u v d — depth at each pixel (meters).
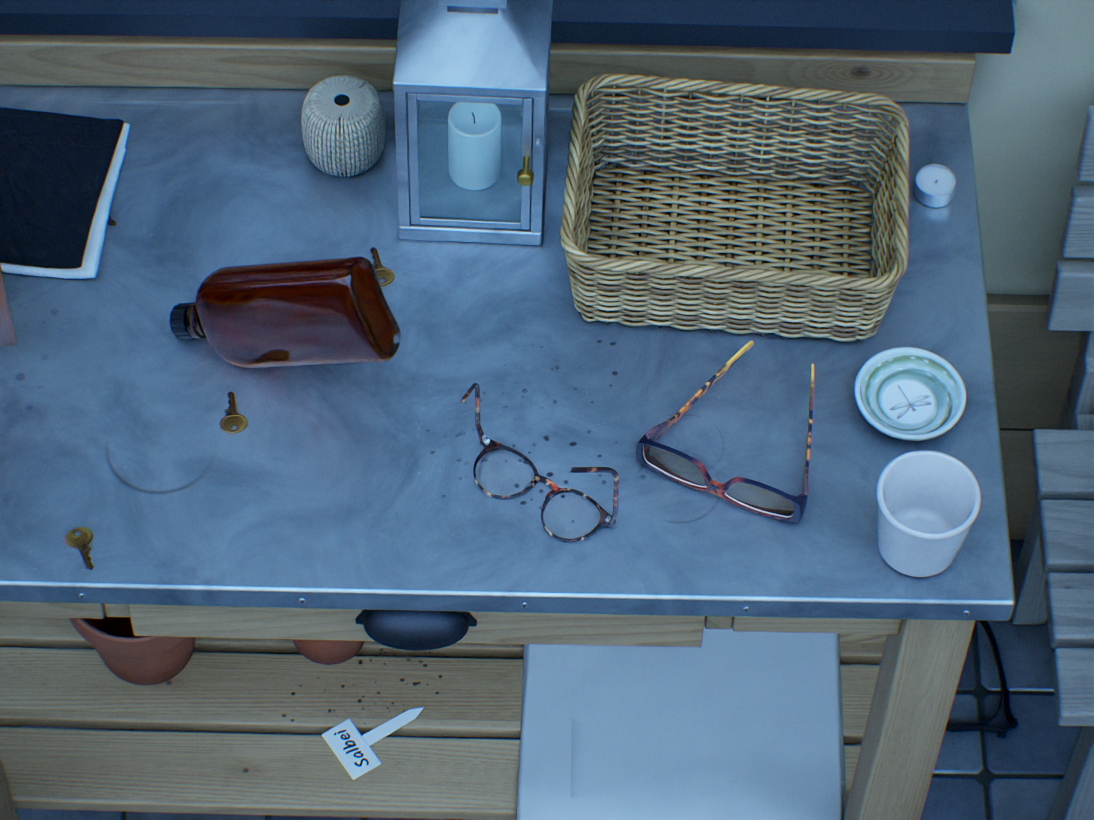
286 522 2.411
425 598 2.380
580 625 2.471
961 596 2.378
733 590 2.379
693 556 2.397
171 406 2.477
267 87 2.679
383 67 2.654
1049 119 2.756
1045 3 2.622
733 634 3.023
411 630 2.440
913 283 2.563
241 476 2.437
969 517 2.328
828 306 2.539
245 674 2.991
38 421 2.466
